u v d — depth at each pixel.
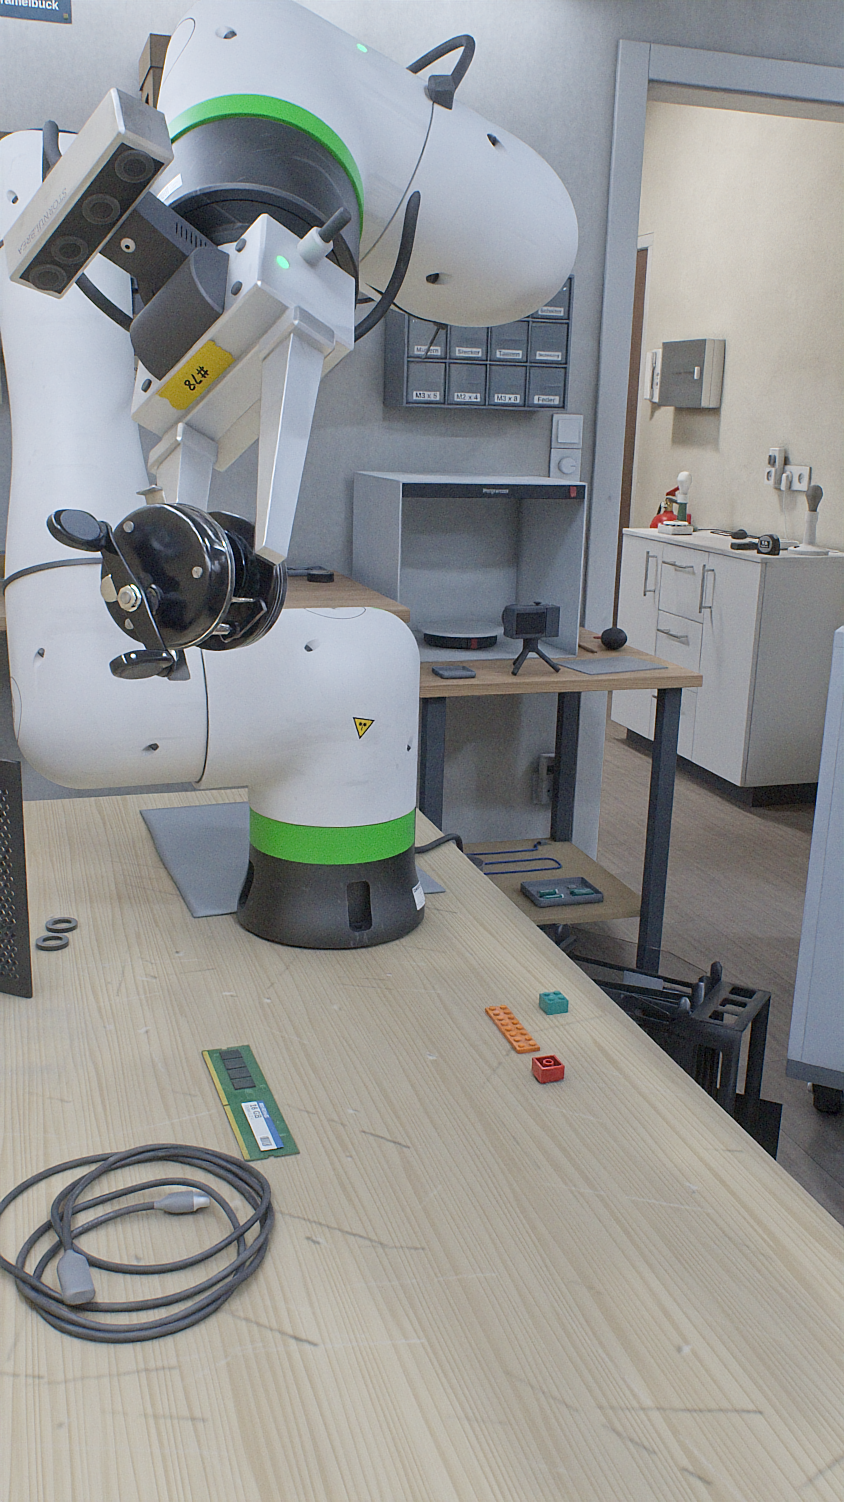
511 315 0.708
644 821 4.191
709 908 3.460
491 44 2.883
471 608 3.158
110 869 1.161
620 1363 0.572
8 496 2.820
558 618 2.660
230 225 0.553
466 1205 0.683
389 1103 0.782
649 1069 0.832
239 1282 0.608
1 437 2.785
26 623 0.920
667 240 5.425
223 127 0.562
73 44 2.636
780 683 4.268
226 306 0.517
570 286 2.919
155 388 0.545
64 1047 0.838
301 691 0.947
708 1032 1.979
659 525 4.869
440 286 0.687
